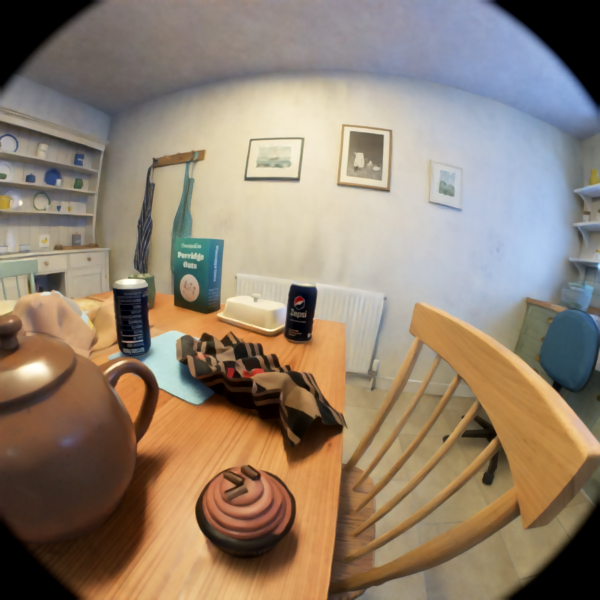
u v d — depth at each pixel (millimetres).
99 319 370
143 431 159
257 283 1667
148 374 160
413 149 1301
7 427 50
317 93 1333
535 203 1135
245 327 531
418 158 1309
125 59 940
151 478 144
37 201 1246
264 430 233
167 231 1813
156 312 570
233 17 760
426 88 1144
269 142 1480
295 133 1444
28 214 1198
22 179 1041
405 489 263
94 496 72
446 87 1099
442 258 1424
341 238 1550
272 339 496
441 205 1348
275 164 1511
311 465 190
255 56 1152
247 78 1390
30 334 210
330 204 1515
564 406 85
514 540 411
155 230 1838
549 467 69
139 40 798
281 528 99
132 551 80
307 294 461
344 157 1406
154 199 1780
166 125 1610
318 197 1521
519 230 1224
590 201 889
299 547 110
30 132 939
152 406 165
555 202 1073
